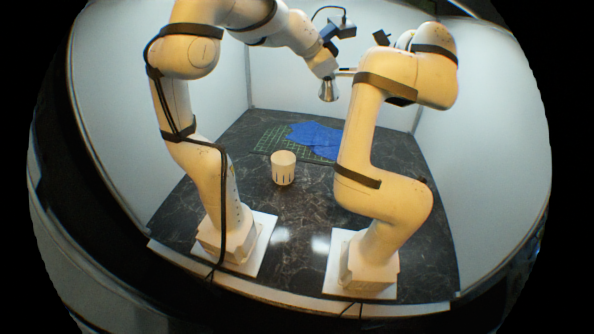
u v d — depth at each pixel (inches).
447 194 22.31
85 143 9.92
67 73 5.29
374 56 9.09
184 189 24.85
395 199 9.94
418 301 13.50
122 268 31.01
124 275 31.25
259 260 17.69
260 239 19.51
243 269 16.85
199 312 36.70
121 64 11.93
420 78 8.39
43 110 6.97
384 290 14.86
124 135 15.11
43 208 5.26
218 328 34.23
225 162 12.40
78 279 6.33
